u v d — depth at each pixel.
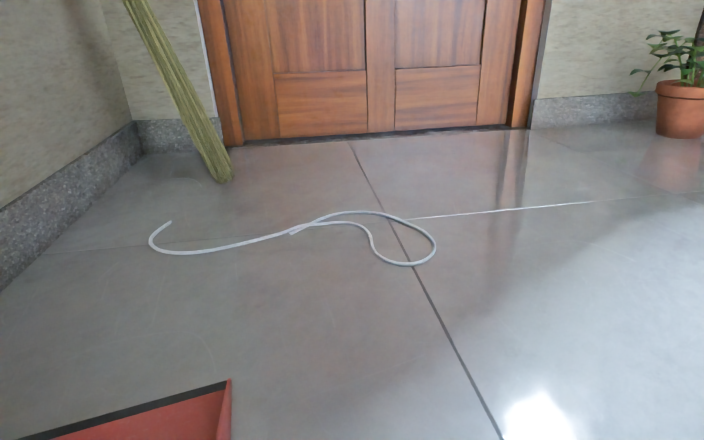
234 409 0.432
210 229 0.801
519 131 1.414
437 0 1.299
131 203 0.921
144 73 1.175
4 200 0.671
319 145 1.315
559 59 1.362
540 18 1.331
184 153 1.258
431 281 0.629
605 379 0.458
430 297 0.594
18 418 0.432
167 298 0.605
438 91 1.400
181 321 0.559
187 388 0.458
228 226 0.811
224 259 0.700
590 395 0.440
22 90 0.744
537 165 1.097
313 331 0.534
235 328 0.543
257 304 0.587
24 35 0.768
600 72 1.405
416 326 0.539
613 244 0.719
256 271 0.664
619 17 1.342
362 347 0.507
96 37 1.050
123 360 0.498
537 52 1.373
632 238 0.737
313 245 0.736
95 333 0.542
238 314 0.569
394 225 0.801
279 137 1.370
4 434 0.416
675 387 0.449
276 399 0.441
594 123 1.465
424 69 1.363
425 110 1.418
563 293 0.597
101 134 1.017
